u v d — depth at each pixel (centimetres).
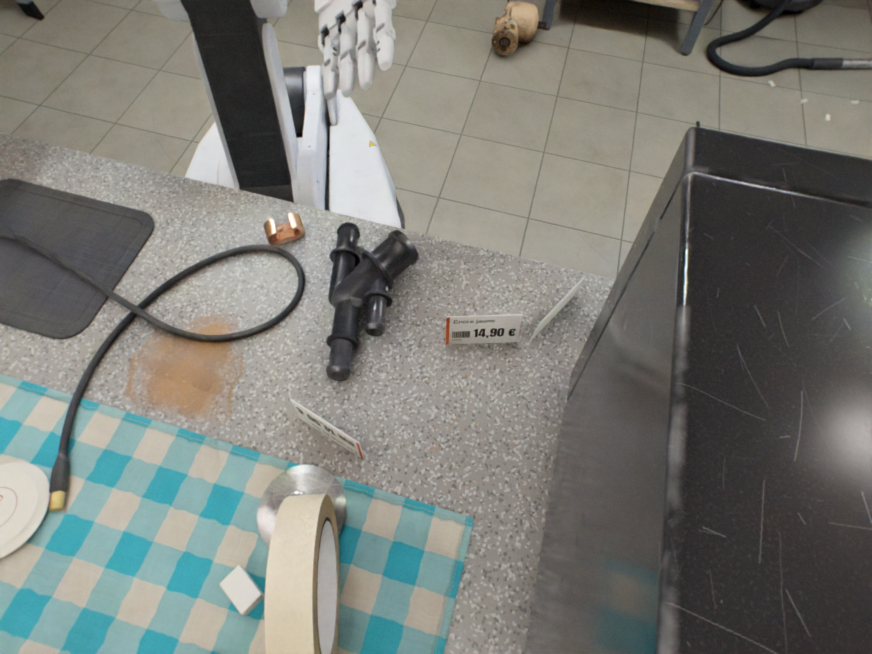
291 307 51.2
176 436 45.4
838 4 238.5
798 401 18.5
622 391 26.1
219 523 42.0
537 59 217.5
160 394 47.3
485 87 208.4
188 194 58.8
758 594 15.5
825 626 15.2
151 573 40.2
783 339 19.7
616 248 170.5
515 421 46.6
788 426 18.0
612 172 186.9
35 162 60.8
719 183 23.5
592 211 178.0
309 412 42.8
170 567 40.4
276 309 51.8
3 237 55.3
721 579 15.7
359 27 46.9
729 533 16.3
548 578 34.1
